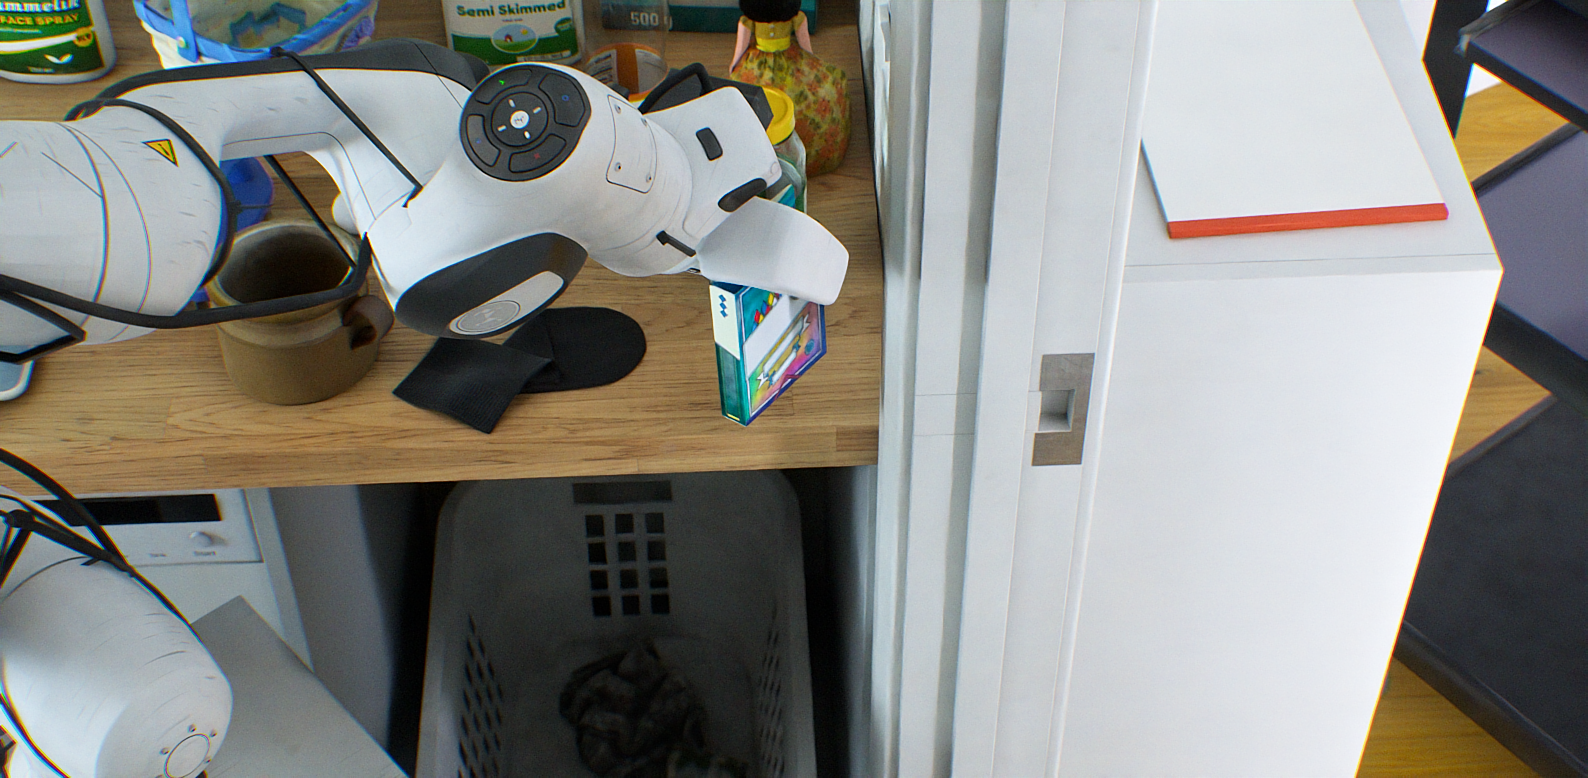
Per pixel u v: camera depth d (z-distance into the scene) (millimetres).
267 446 1670
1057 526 1658
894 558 1684
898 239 1471
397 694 2371
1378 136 1768
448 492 2628
